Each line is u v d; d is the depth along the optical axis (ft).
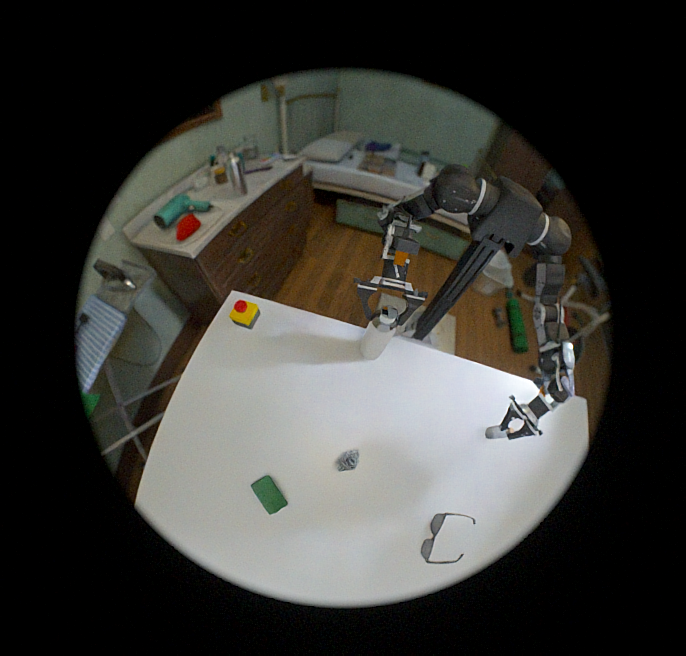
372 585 1.096
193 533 1.143
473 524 1.364
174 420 1.584
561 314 1.369
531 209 1.076
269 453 1.584
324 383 1.908
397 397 1.904
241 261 3.114
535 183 4.914
